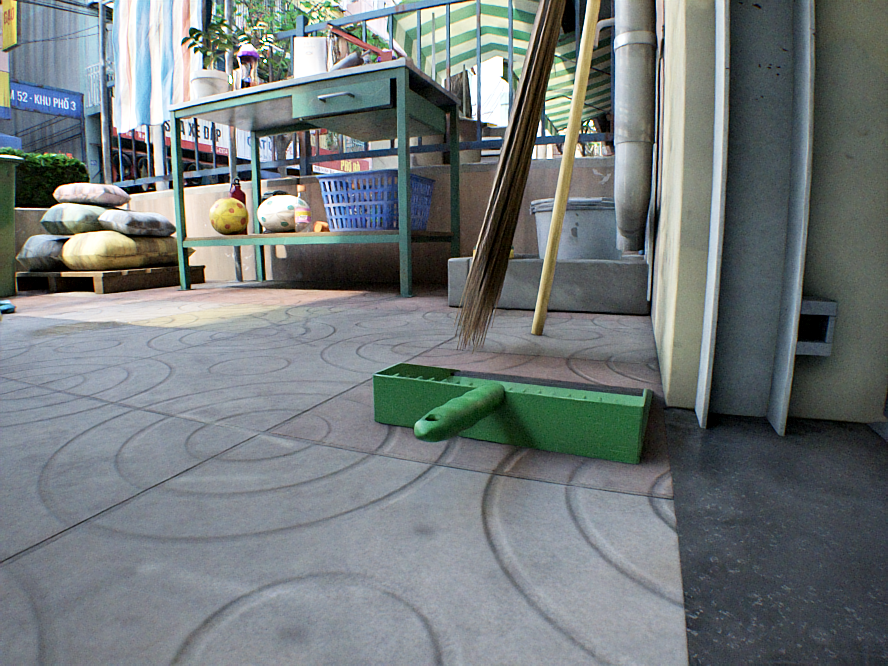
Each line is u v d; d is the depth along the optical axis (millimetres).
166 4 2250
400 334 938
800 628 198
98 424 458
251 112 1926
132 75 2424
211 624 211
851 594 215
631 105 874
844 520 280
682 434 432
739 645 193
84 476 349
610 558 261
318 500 327
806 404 456
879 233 408
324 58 1670
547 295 898
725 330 468
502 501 326
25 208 2330
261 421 476
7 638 187
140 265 2071
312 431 451
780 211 433
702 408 445
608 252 1345
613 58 1778
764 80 417
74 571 239
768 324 453
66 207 1999
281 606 225
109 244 1916
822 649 185
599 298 1186
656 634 205
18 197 2344
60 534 272
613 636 205
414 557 266
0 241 1817
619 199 939
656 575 245
